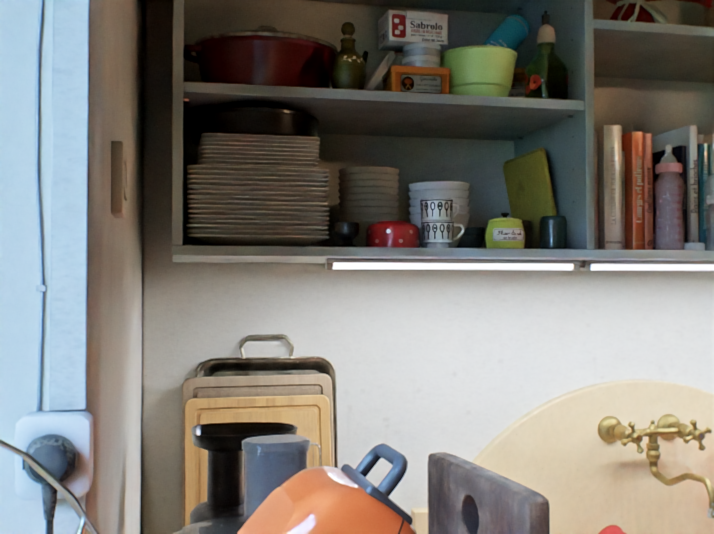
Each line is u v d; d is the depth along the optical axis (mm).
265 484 1734
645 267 1717
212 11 1864
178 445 1823
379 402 1915
